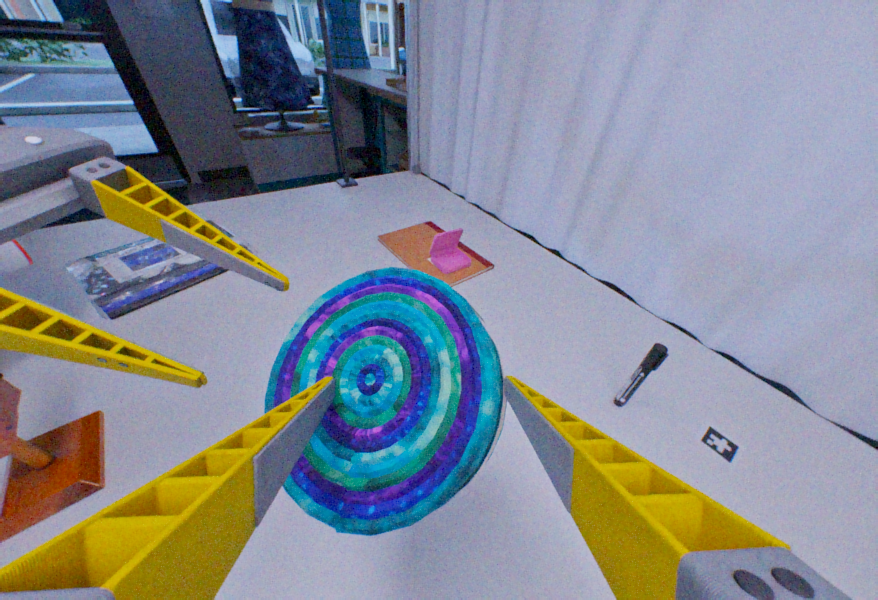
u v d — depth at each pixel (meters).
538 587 0.315
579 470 0.086
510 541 0.343
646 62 0.535
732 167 0.485
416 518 0.127
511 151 0.845
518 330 0.597
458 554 0.331
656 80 0.535
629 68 0.563
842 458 0.440
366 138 2.823
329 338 0.173
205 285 0.641
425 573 0.318
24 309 0.125
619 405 0.478
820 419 0.487
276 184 2.719
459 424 0.136
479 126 0.908
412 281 0.170
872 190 0.387
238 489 0.075
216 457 0.082
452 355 0.148
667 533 0.057
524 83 0.744
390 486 0.136
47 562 0.051
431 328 0.157
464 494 0.375
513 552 0.335
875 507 0.393
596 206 0.698
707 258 0.550
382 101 1.867
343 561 0.321
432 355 0.152
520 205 0.881
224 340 0.534
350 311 0.176
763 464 0.426
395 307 0.169
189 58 2.328
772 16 0.414
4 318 0.120
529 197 0.853
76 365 0.478
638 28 0.537
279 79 2.388
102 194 0.169
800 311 0.482
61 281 0.623
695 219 0.547
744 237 0.507
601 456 0.091
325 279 0.682
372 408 0.150
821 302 0.459
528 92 0.739
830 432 0.470
